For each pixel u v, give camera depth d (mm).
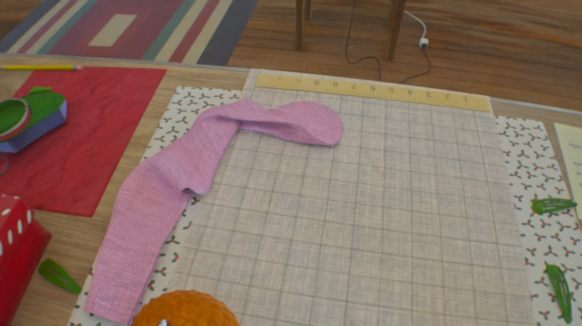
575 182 386
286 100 469
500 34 1882
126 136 436
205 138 412
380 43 1807
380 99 469
